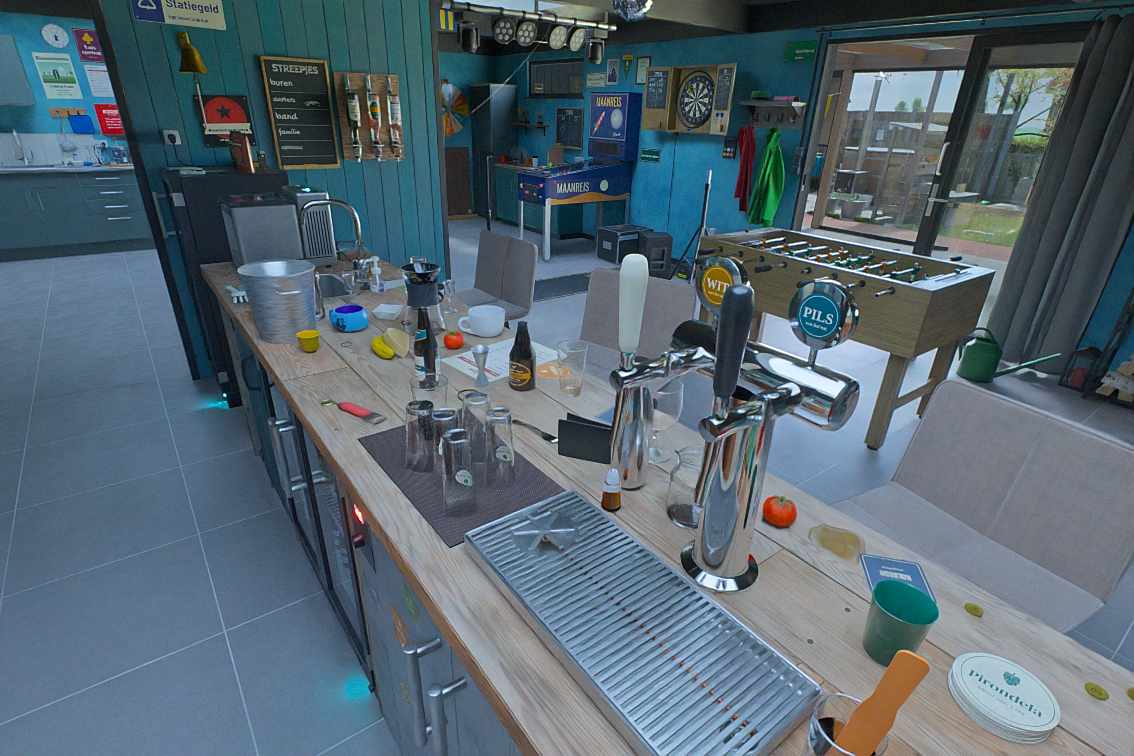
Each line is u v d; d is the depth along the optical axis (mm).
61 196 6001
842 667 762
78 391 3455
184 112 3129
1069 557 1237
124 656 1835
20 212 5862
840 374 682
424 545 948
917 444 1503
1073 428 1233
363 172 3784
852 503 1470
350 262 2613
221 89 3187
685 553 934
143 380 3616
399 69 3688
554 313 5055
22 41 5836
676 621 781
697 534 898
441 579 881
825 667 761
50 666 1795
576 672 716
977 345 3946
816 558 950
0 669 1780
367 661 1630
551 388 1497
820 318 675
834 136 8772
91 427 3087
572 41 4402
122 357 3922
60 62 6045
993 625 834
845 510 1431
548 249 6703
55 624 1937
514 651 768
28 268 5825
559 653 743
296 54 3334
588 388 1504
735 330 568
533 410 1385
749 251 3393
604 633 758
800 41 5063
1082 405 3710
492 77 8830
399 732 1482
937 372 3326
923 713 707
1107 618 2103
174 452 2895
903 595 782
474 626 803
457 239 7740
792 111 5239
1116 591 2227
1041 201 3856
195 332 3543
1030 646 802
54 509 2471
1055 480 1256
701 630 767
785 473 2895
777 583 896
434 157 4025
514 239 2828
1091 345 3978
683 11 4832
